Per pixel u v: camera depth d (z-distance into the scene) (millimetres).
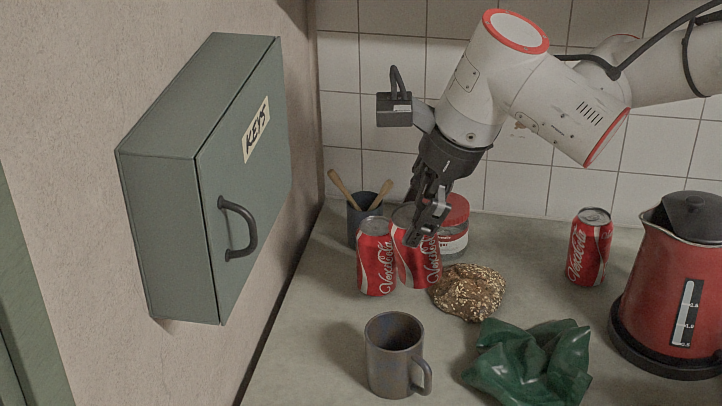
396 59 1376
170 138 774
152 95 830
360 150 1488
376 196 1417
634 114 1349
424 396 1162
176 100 834
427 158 1017
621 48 960
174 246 812
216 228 807
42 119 644
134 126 793
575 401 1127
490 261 1398
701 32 895
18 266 610
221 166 804
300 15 1334
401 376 1130
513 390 1152
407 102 990
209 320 859
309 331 1271
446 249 1383
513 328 1208
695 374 1166
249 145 881
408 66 1379
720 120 1326
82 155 708
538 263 1391
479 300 1279
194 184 764
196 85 859
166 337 925
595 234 1275
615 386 1171
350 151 1493
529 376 1170
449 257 1408
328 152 1503
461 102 957
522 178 1455
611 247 1422
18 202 623
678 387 1167
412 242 1083
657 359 1183
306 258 1413
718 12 894
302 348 1242
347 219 1408
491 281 1304
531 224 1479
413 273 1144
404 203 1128
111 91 747
